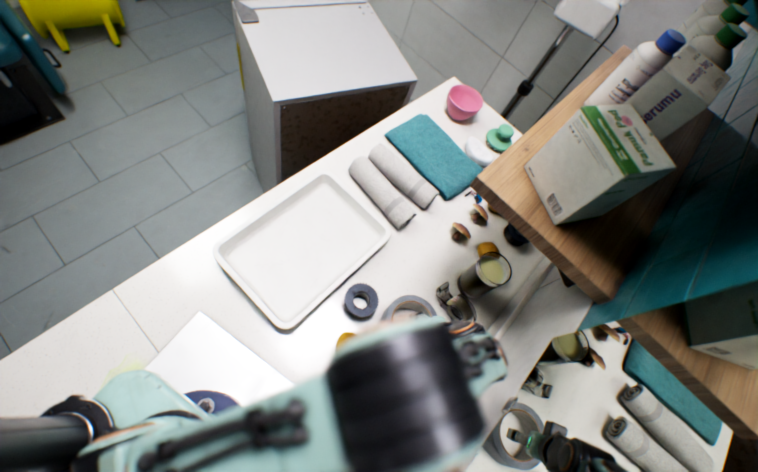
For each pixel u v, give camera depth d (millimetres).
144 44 2072
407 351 150
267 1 1159
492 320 767
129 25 2114
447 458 138
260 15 1120
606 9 941
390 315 677
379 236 791
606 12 946
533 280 778
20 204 1511
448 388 148
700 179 514
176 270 671
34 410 528
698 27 540
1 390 530
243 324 654
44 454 298
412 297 703
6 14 1416
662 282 382
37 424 300
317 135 1179
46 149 1650
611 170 389
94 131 1747
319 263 736
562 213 461
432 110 1026
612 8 934
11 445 260
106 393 403
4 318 1311
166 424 250
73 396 389
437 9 1848
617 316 401
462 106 1048
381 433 140
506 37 1681
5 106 1569
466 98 1035
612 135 398
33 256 1431
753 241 312
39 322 1332
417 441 136
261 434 176
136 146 1761
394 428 139
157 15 2201
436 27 1912
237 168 1831
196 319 630
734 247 328
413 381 145
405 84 1139
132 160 1722
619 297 433
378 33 1208
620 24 1346
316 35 1133
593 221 497
